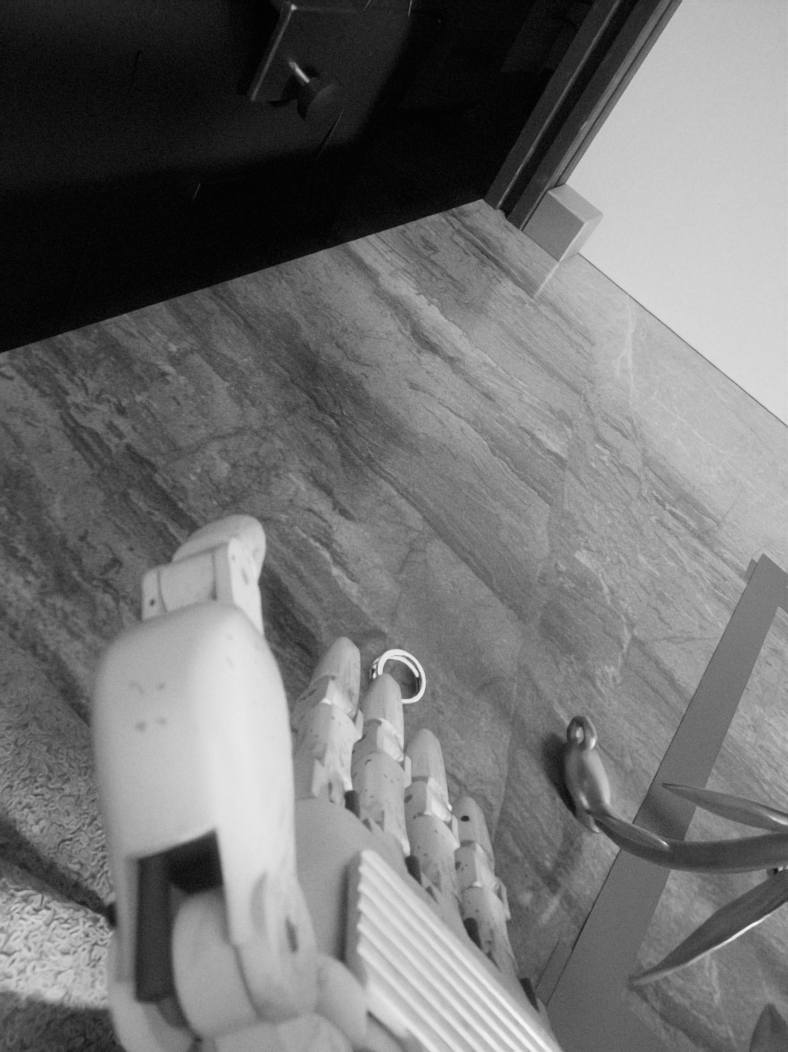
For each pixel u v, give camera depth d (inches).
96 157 20.21
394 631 11.91
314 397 14.42
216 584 4.28
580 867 10.81
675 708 13.52
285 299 15.88
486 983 4.93
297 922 3.24
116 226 23.30
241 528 5.12
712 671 14.52
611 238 22.90
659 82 20.37
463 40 97.46
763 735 14.07
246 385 13.83
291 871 3.39
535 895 10.27
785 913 11.86
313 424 13.96
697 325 22.65
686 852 9.31
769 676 15.18
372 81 26.46
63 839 7.05
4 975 5.94
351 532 12.77
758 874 12.09
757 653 15.44
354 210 84.41
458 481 14.73
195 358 13.69
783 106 19.09
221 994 2.89
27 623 9.57
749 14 18.65
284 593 11.47
